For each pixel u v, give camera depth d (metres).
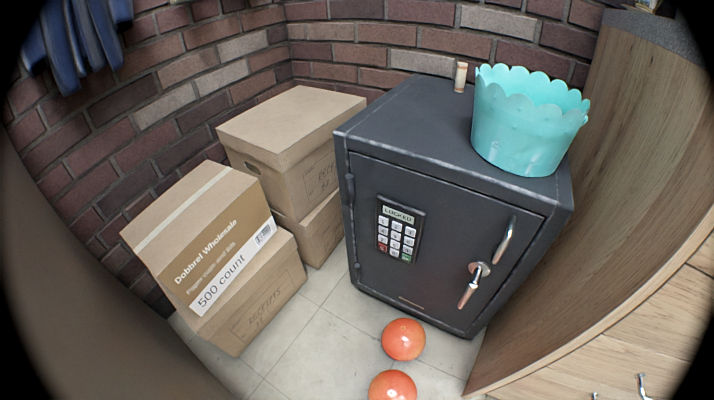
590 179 0.374
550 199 0.332
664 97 0.167
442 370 0.686
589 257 0.296
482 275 0.495
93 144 0.466
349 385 0.670
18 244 0.162
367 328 0.805
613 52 0.325
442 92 0.619
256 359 0.724
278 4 0.810
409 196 0.484
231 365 0.702
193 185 0.647
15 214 0.184
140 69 0.513
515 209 0.375
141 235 0.517
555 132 0.303
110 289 0.463
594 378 0.264
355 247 0.703
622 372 0.223
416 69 0.751
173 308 0.819
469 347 0.730
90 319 0.259
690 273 0.116
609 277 0.224
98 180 0.503
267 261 0.706
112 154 0.527
